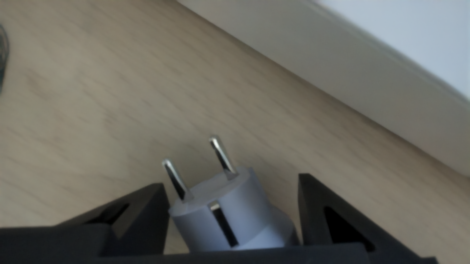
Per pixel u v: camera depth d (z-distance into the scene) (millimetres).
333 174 156
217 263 67
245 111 150
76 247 72
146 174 146
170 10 146
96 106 143
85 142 143
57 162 142
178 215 112
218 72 149
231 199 110
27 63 139
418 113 106
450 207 163
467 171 141
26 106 140
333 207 108
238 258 68
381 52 80
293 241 118
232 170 125
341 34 82
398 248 93
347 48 88
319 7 75
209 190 125
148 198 108
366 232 99
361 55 87
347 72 106
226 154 125
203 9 126
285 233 117
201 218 109
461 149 117
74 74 142
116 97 144
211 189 125
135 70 144
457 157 129
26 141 140
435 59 77
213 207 110
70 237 74
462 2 77
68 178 142
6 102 139
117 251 80
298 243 120
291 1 80
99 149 143
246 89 150
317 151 155
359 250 67
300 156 154
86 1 141
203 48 148
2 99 138
